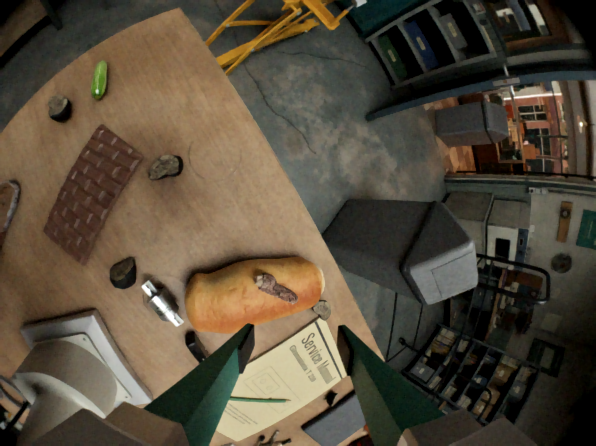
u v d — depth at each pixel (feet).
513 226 3.575
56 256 0.507
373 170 4.622
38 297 0.455
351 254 3.312
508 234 3.739
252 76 3.164
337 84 3.925
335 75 3.876
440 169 6.190
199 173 0.745
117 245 0.637
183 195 0.731
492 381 4.291
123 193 0.627
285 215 0.920
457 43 2.429
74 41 1.439
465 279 2.150
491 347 5.130
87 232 0.556
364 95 4.282
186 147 0.708
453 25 2.161
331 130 3.997
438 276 2.205
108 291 0.629
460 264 1.997
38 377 0.249
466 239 1.859
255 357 0.950
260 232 0.882
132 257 0.668
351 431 1.499
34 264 0.447
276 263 0.809
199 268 0.790
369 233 3.215
